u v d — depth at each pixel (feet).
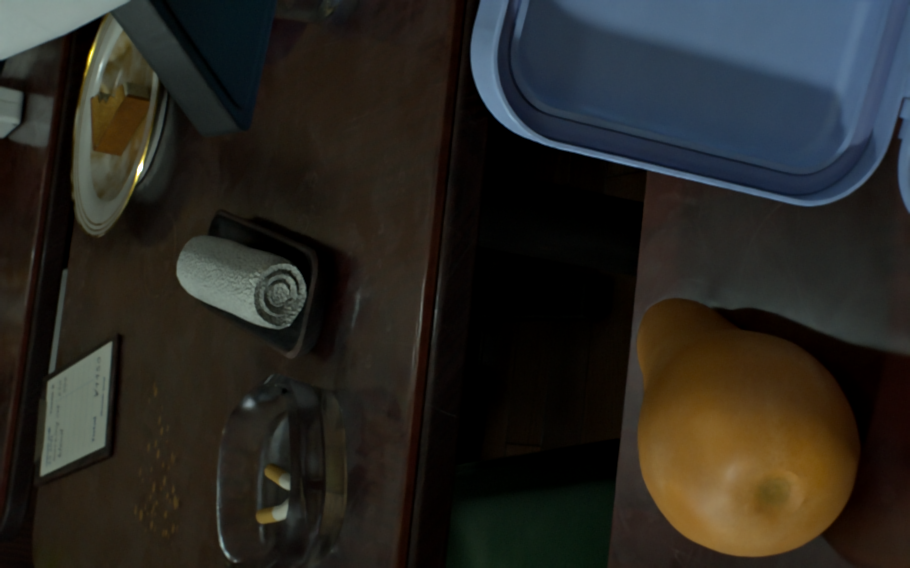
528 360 6.163
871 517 1.624
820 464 1.549
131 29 0.449
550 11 1.367
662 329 1.772
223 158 3.370
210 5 0.471
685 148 1.412
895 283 1.644
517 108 1.344
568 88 1.388
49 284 4.599
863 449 1.648
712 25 1.421
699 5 1.412
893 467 1.609
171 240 3.574
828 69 1.469
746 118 1.452
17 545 9.300
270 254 2.875
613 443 3.647
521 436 6.124
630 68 1.403
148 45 0.454
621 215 3.826
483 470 4.073
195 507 3.210
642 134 1.386
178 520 3.280
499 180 3.696
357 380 2.672
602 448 3.687
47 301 4.595
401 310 2.574
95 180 3.986
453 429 2.534
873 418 1.642
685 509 1.581
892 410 1.621
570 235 3.760
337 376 2.740
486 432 6.350
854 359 1.679
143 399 3.575
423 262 2.535
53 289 4.604
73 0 0.390
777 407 1.538
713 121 1.441
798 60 1.457
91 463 3.805
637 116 1.415
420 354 2.515
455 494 3.929
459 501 3.874
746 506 1.560
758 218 1.846
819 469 1.551
